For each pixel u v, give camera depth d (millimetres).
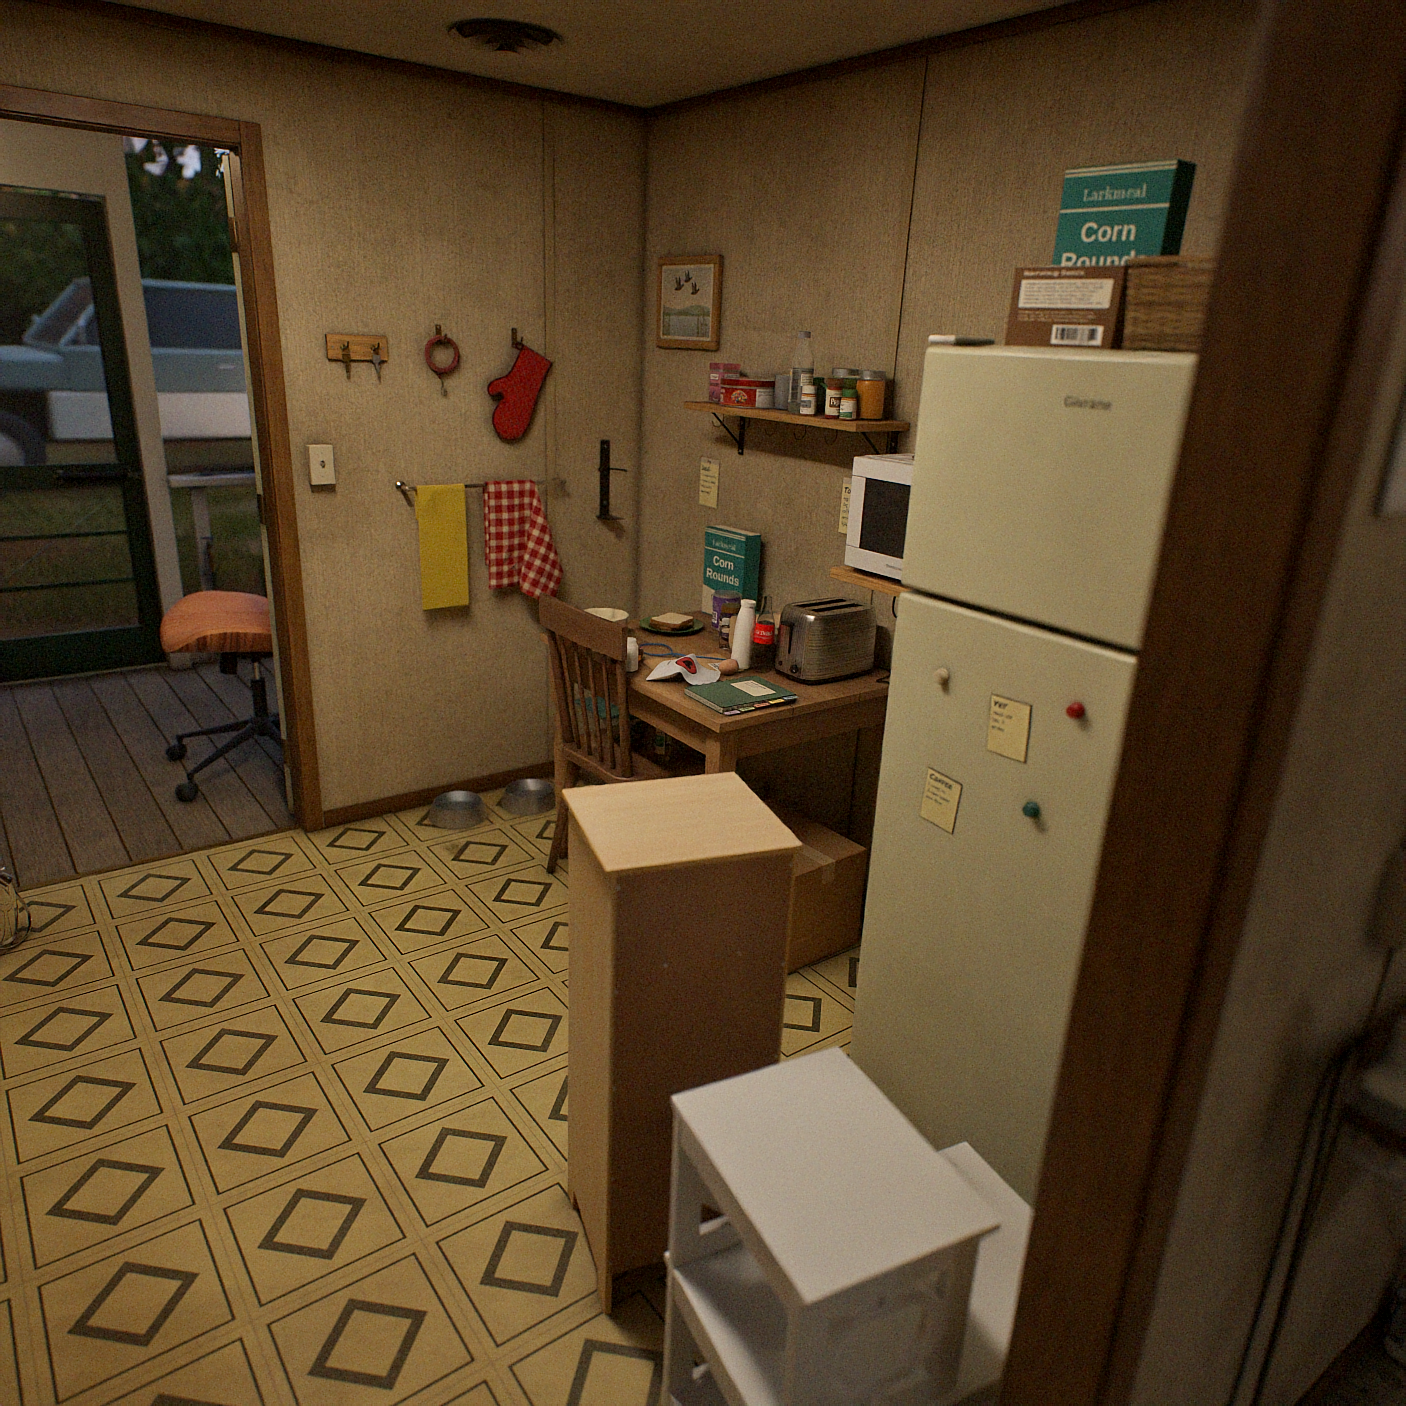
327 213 2987
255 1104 2284
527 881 3244
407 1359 1742
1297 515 811
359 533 3308
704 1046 1711
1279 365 804
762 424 3258
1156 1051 991
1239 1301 1337
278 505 3128
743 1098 1472
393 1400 1676
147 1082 2336
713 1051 1721
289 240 2950
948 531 1785
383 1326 1797
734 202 3194
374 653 3454
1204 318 848
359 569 3341
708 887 1610
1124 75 2174
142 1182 2071
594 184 3428
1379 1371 1805
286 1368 1720
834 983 2800
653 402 3709
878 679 2849
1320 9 746
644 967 1619
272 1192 2059
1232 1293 1310
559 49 2766
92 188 4285
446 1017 2594
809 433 3096
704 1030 1700
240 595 3984
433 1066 2422
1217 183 2061
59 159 4197
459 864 3328
